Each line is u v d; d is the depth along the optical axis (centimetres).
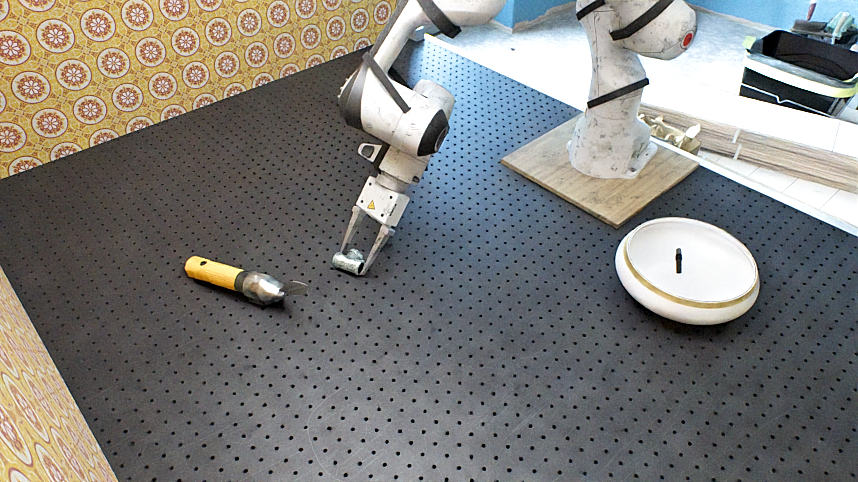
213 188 130.9
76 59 131.4
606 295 107.2
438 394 91.9
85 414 89.5
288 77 169.5
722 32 410.3
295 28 164.4
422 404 90.6
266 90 163.9
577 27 417.6
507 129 148.9
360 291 108.0
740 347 98.6
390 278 110.4
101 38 132.6
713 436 86.7
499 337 100.1
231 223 122.5
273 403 90.8
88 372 95.1
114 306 105.4
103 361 96.9
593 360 96.6
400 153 103.4
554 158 137.0
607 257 114.5
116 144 143.8
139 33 137.5
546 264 113.1
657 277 108.7
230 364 96.1
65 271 111.9
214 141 144.9
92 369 95.5
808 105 264.8
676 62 376.9
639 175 132.0
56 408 67.3
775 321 102.7
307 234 119.6
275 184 132.0
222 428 87.7
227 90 159.8
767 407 90.3
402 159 103.5
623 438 86.4
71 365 96.1
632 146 126.6
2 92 125.2
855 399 91.3
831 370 95.2
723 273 107.7
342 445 85.6
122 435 86.9
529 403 90.7
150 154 140.7
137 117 147.0
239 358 97.0
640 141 131.6
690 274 109.2
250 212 124.7
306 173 135.0
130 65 139.7
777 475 82.4
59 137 137.2
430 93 99.0
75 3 125.9
